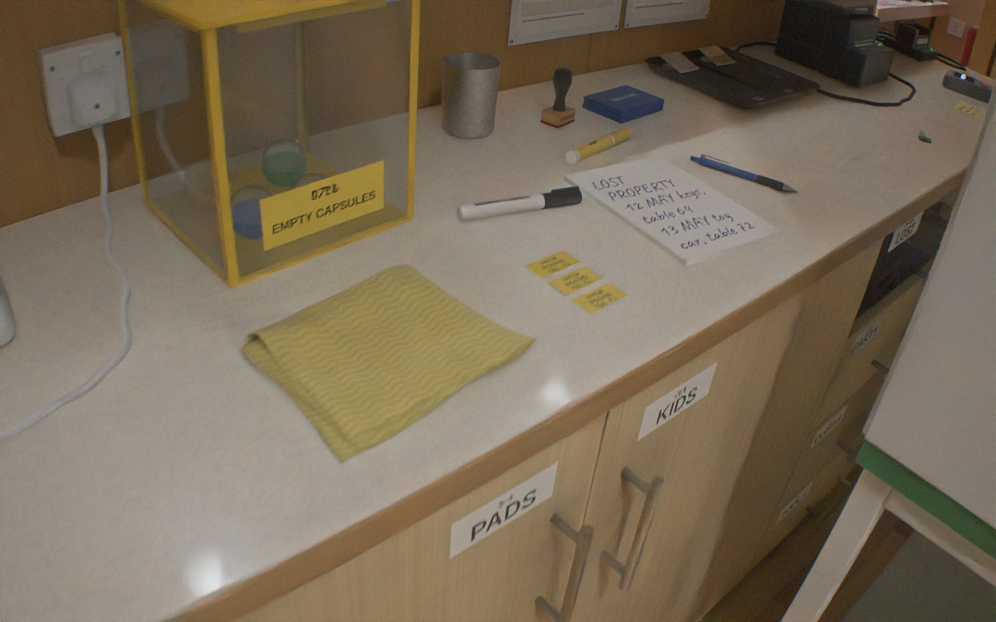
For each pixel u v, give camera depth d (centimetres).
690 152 99.0
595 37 120.3
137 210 77.5
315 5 59.1
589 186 86.9
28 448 49.9
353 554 49.0
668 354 64.6
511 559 68.2
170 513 47.0
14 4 64.2
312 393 56.2
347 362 59.5
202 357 59.6
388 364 59.7
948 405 61.0
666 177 90.7
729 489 102.0
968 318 57.3
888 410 66.1
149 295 65.6
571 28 115.2
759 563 154.2
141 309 63.9
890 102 129.3
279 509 48.3
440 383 58.1
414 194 83.6
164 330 61.9
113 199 79.2
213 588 42.9
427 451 53.5
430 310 65.1
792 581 150.5
